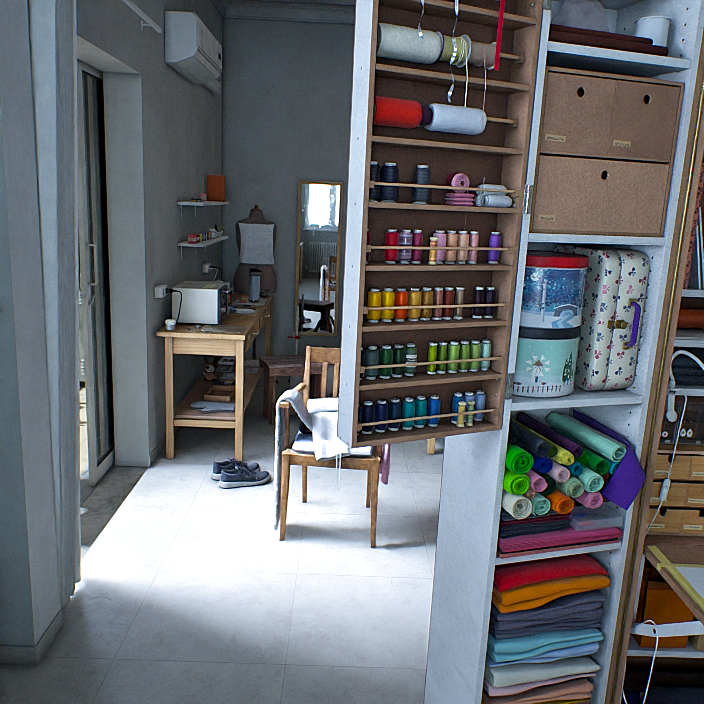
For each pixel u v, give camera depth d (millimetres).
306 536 3345
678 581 1630
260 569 3032
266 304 5207
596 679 1866
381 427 1464
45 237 2289
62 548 2587
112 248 3808
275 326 6402
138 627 2592
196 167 5047
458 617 1800
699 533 1861
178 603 2755
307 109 5983
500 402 1544
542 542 1666
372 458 3196
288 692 2291
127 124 3665
